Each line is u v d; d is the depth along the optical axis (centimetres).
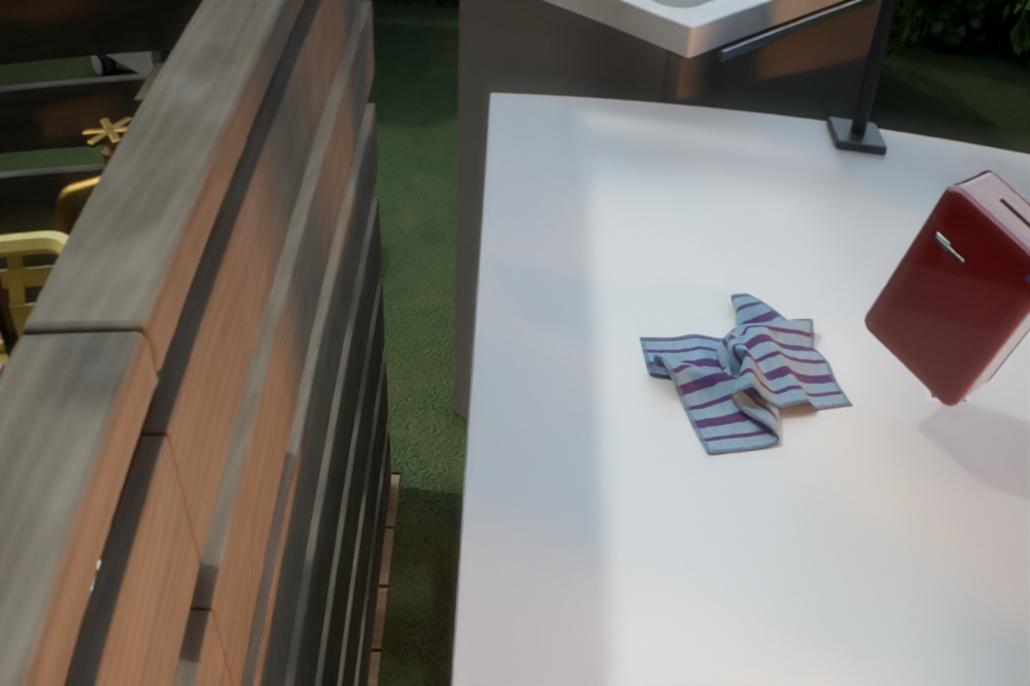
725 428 88.7
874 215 108.4
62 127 131.9
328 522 107.3
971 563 81.7
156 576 51.4
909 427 89.9
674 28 115.0
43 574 38.6
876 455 87.8
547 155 112.3
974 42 297.7
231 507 67.0
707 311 97.5
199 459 57.8
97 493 41.8
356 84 104.5
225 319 61.0
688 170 111.5
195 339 55.7
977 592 80.1
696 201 108.0
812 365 92.8
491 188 108.2
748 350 91.9
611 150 113.3
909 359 81.1
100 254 49.5
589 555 81.1
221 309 59.9
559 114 117.7
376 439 147.5
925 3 290.2
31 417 43.2
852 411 90.7
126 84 127.1
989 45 301.2
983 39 297.3
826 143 116.8
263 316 71.1
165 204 51.9
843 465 87.0
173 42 122.4
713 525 83.0
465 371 188.3
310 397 92.3
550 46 129.7
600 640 77.0
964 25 290.8
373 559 152.2
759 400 88.8
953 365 78.2
